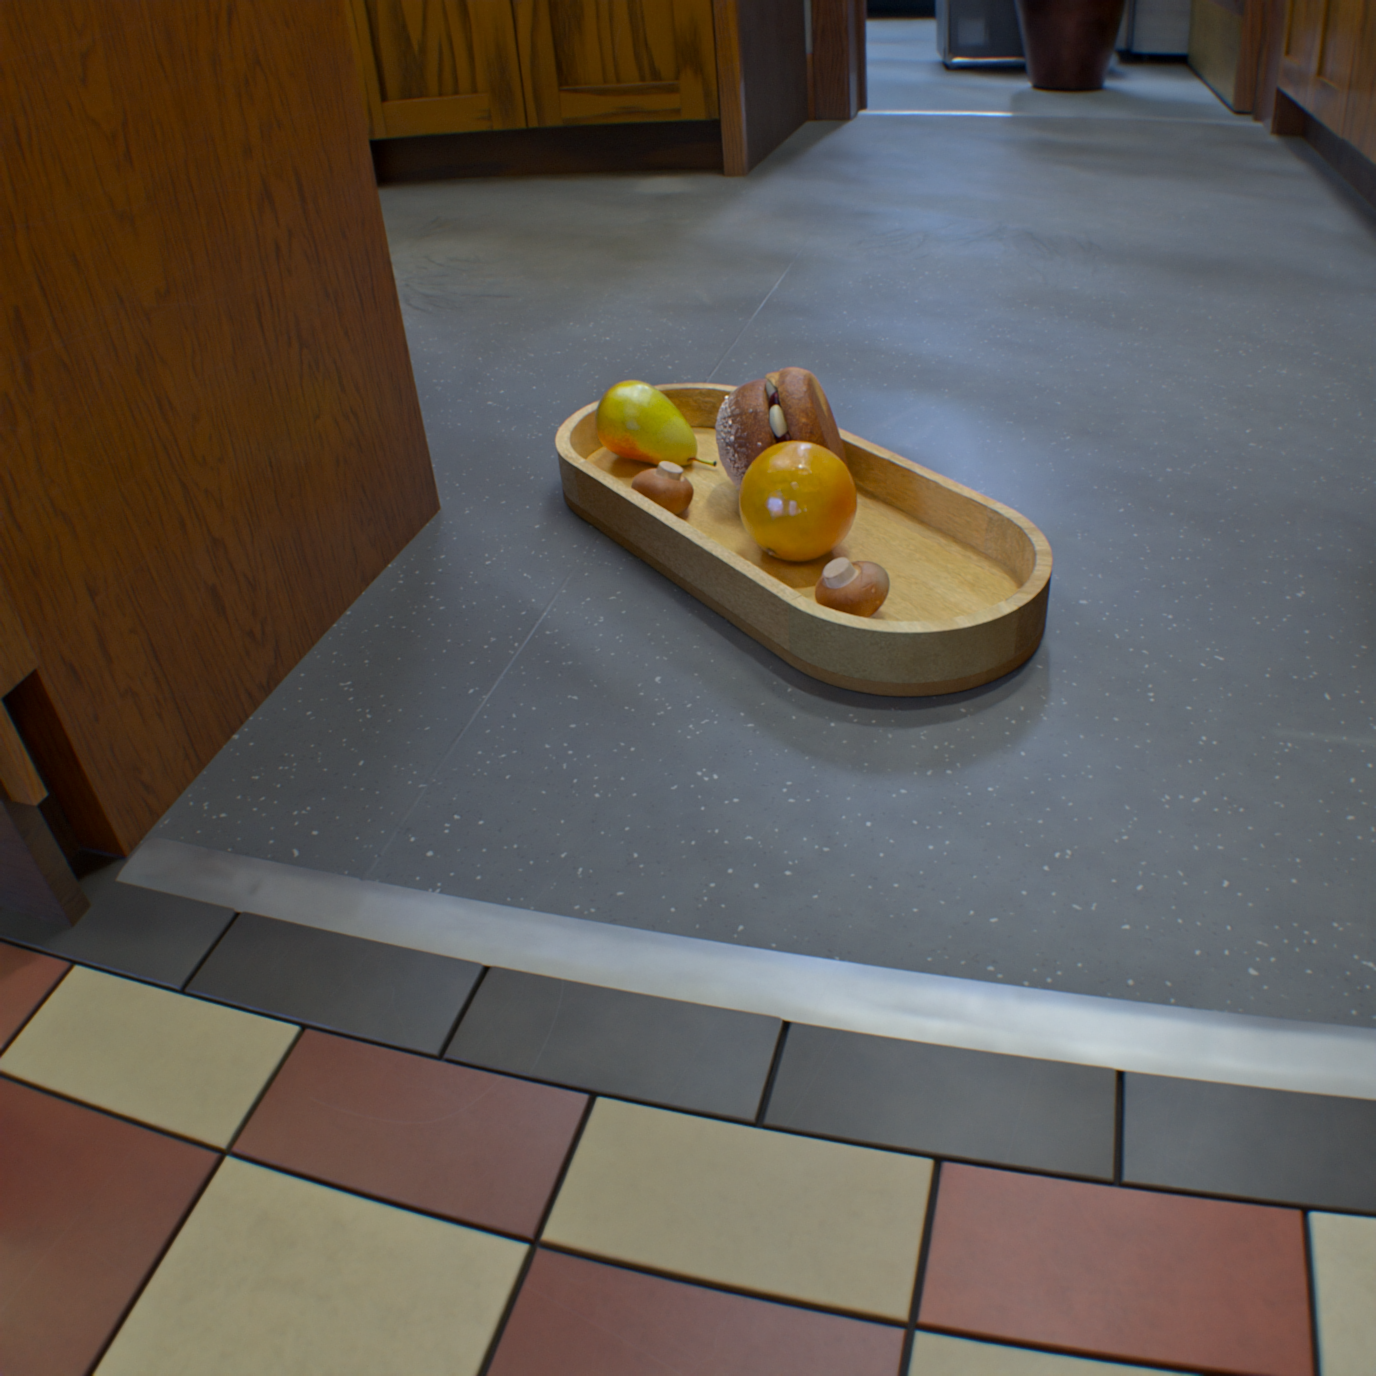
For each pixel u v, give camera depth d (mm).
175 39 596
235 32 643
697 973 547
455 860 626
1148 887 569
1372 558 811
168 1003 552
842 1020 519
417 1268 432
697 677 750
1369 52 1488
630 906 590
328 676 784
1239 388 1086
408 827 651
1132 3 3102
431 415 1163
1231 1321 385
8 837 562
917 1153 463
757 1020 524
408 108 2096
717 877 602
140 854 642
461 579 879
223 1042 531
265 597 756
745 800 650
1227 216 1644
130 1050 528
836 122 2451
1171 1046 487
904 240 1585
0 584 531
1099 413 1051
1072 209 1699
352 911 596
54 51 515
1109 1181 441
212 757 716
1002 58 3096
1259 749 648
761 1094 491
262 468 736
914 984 531
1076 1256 415
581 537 919
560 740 707
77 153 543
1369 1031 481
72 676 591
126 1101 503
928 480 850
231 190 666
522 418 1134
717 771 672
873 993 529
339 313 799
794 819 634
